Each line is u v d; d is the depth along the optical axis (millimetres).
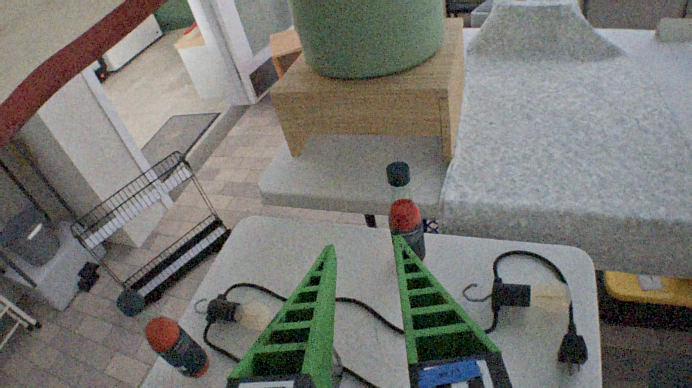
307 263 655
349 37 657
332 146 871
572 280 522
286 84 780
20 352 1574
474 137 783
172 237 1908
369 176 774
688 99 730
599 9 2087
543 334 480
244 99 2677
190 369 517
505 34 969
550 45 935
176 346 484
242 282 655
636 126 702
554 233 631
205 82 2849
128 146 1790
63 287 1687
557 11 896
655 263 591
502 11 951
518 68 937
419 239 553
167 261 1725
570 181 645
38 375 1465
